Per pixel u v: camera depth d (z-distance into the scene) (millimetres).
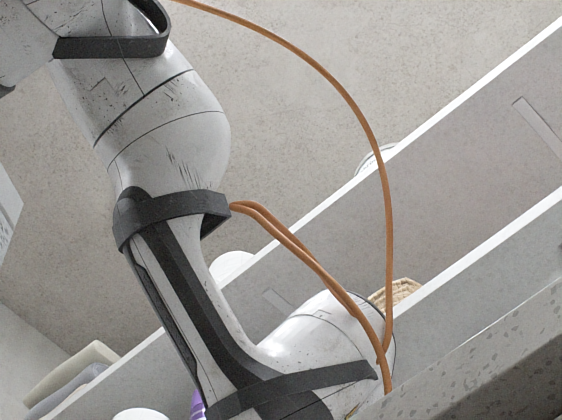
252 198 2199
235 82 2051
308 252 868
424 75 2039
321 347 846
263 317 1736
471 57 2015
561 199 1198
